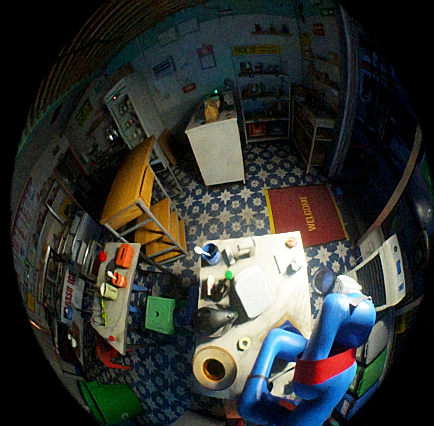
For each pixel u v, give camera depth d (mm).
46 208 1369
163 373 927
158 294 1462
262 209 1728
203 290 689
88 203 3697
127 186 977
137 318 1325
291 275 616
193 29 1102
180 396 755
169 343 1103
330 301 149
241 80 1866
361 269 685
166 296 1433
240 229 1664
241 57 1532
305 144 1738
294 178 1854
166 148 2503
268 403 122
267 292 500
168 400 709
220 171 1847
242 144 2563
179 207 2093
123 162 1339
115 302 731
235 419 532
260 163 2167
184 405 680
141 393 716
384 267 389
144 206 960
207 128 1392
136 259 904
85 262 993
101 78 1282
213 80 1889
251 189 1932
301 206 1598
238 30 1132
